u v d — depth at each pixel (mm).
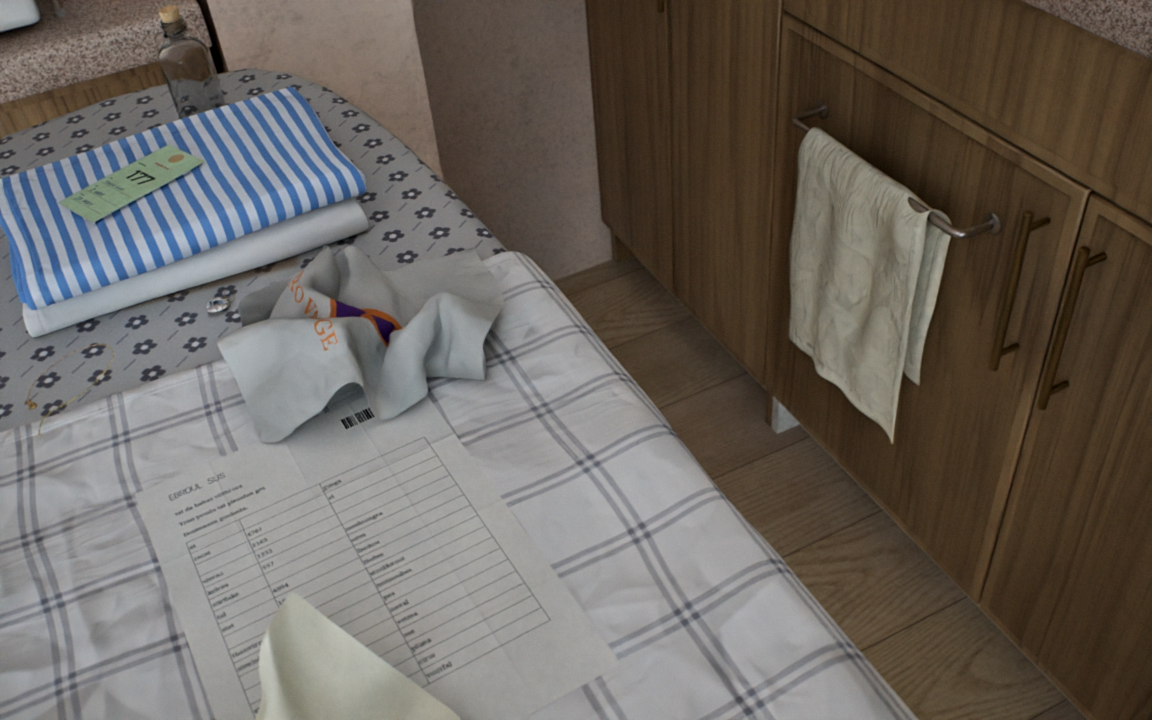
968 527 1384
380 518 568
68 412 653
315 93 945
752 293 1696
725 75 1535
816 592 1593
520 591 525
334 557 551
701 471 574
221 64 1145
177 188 744
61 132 931
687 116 1684
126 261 694
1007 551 1326
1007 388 1220
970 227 1134
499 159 1992
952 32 1102
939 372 1324
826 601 1580
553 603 518
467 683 490
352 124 897
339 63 1146
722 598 511
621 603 515
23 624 536
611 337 2066
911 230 1170
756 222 1605
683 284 1923
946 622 1536
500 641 505
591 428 601
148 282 719
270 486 592
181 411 645
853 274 1311
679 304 2123
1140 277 993
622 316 2111
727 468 1791
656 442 586
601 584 525
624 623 507
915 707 1443
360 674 463
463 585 531
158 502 591
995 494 1310
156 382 667
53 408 659
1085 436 1133
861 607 1567
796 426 1849
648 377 1973
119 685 505
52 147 912
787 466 1783
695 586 519
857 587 1593
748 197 1601
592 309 2135
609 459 582
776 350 1690
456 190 1989
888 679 1477
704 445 1834
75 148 907
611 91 1909
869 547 1646
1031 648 1354
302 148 772
